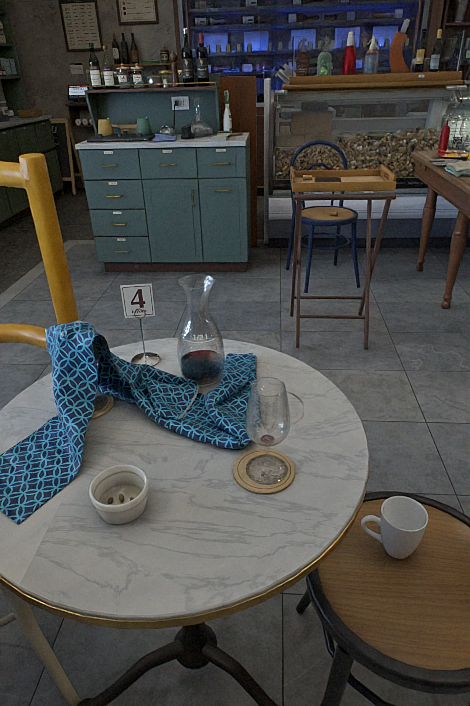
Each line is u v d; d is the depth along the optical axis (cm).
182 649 114.2
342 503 69.2
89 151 317.9
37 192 158.3
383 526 90.9
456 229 270.8
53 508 69.2
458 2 487.0
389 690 115.9
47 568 60.9
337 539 64.9
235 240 340.0
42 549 63.3
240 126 361.1
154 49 556.2
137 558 61.9
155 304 312.5
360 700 114.3
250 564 61.0
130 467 70.4
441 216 367.6
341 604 86.8
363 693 91.0
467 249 387.0
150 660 111.6
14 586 59.6
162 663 112.5
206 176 320.2
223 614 57.3
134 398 90.4
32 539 64.7
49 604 57.4
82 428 77.2
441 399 215.5
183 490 71.7
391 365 241.1
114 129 351.5
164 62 550.5
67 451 78.9
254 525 66.1
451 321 280.2
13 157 482.4
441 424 200.7
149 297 96.2
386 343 260.2
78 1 537.8
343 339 265.4
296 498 70.1
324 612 85.3
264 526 65.9
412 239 391.3
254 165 374.2
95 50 559.4
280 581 59.2
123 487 71.6
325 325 280.4
